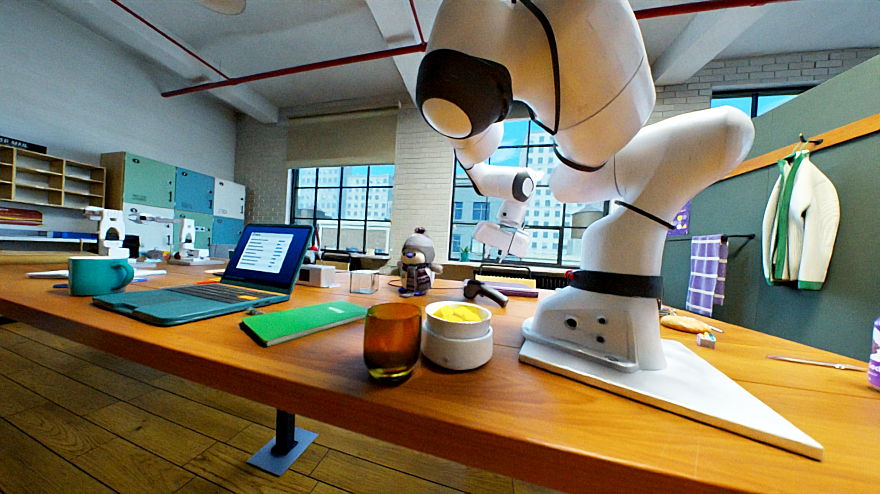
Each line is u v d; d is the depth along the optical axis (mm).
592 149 262
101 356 1317
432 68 200
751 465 161
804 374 314
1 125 1729
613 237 312
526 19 186
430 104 224
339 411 218
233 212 3166
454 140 372
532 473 175
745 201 1318
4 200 1677
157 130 2648
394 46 1932
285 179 3267
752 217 1277
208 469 725
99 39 2171
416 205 2776
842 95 945
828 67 1857
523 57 195
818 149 1011
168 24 2037
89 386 1055
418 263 707
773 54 1942
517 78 211
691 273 1551
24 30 1781
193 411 965
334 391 221
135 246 1160
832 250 956
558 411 212
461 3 189
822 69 1862
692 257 1550
